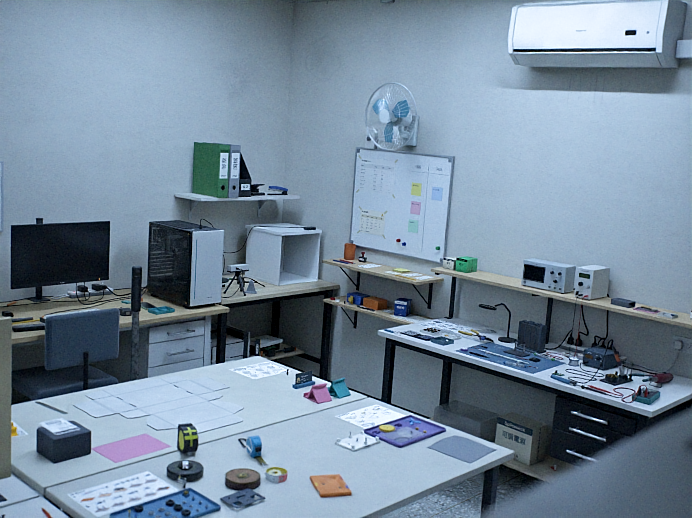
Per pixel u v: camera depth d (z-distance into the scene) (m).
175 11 4.938
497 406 4.664
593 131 4.153
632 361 4.095
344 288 5.429
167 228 4.649
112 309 4.095
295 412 2.979
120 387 3.107
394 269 4.975
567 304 4.319
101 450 2.539
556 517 0.395
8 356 2.304
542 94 4.335
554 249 4.349
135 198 4.946
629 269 4.073
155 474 2.400
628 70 4.007
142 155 4.933
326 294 5.434
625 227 4.072
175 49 4.979
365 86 5.182
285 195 5.492
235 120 5.382
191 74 5.087
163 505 2.210
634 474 0.452
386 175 5.094
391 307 5.147
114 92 4.738
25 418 2.752
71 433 2.462
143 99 4.878
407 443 2.741
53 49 4.443
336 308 5.493
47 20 4.395
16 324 4.031
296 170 5.668
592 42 3.903
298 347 5.777
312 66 5.493
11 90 4.318
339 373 5.516
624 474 0.451
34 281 4.240
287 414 2.954
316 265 5.504
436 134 4.828
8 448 2.347
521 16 4.157
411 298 5.043
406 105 4.706
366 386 5.353
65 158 4.590
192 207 5.218
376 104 4.860
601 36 3.863
